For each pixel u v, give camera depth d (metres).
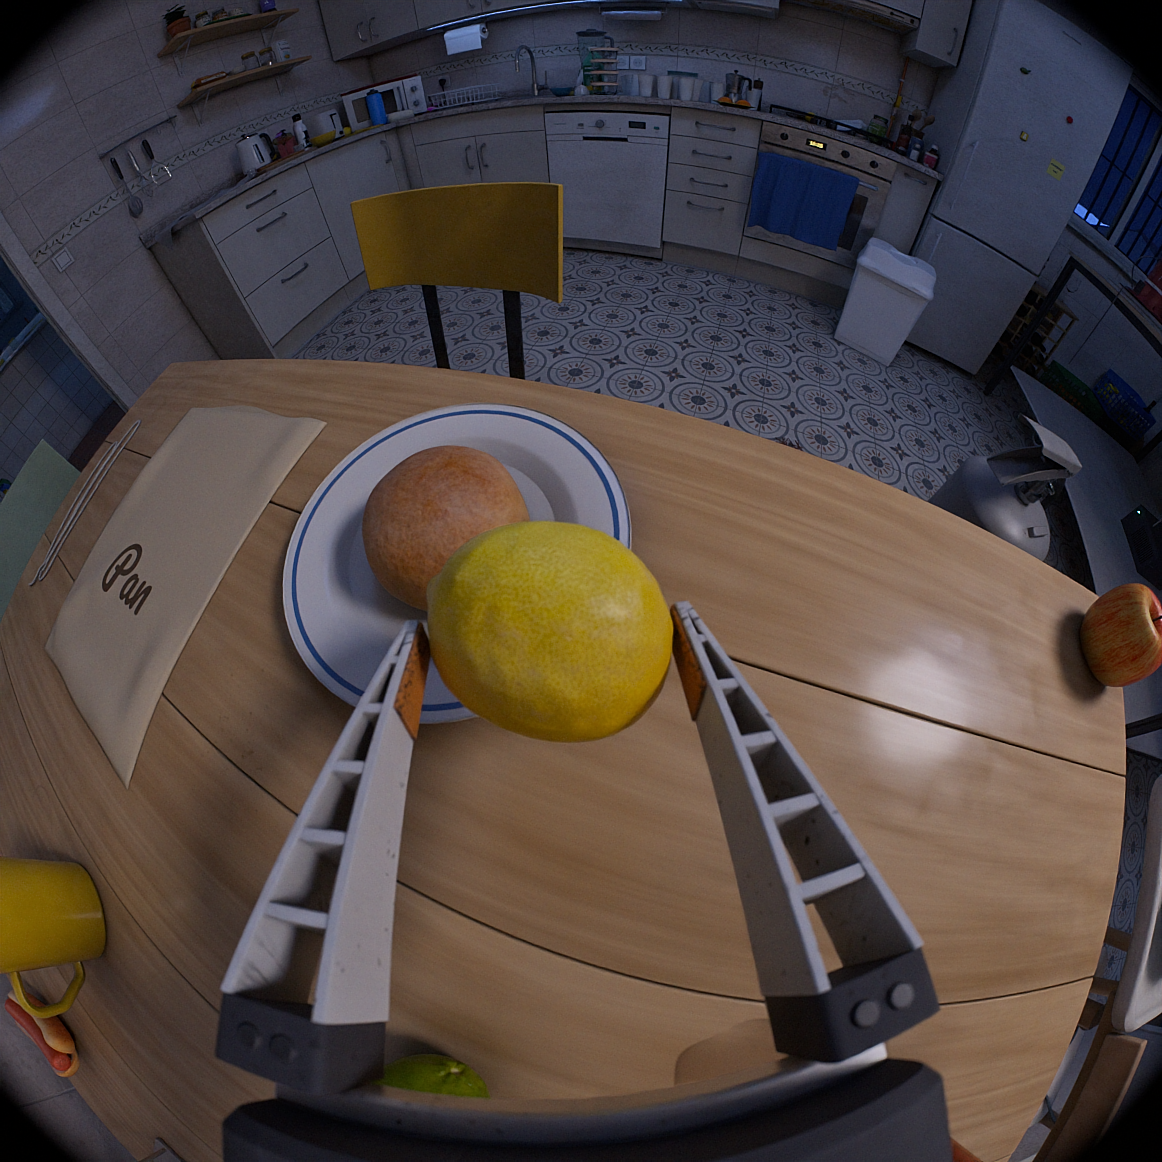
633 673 0.092
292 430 0.284
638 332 1.526
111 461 0.321
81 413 1.688
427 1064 0.096
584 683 0.088
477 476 0.184
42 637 0.218
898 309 1.217
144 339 1.152
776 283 1.721
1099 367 1.160
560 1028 0.124
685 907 0.149
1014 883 0.123
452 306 1.710
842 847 0.056
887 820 0.156
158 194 0.806
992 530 0.398
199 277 1.100
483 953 0.142
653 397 1.340
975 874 0.132
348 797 0.076
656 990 0.132
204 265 1.036
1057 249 0.876
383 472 0.245
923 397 1.377
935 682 0.183
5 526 0.249
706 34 0.882
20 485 0.263
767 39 0.804
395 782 0.081
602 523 0.216
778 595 0.212
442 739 0.187
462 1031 0.123
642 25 0.915
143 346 1.164
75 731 0.180
